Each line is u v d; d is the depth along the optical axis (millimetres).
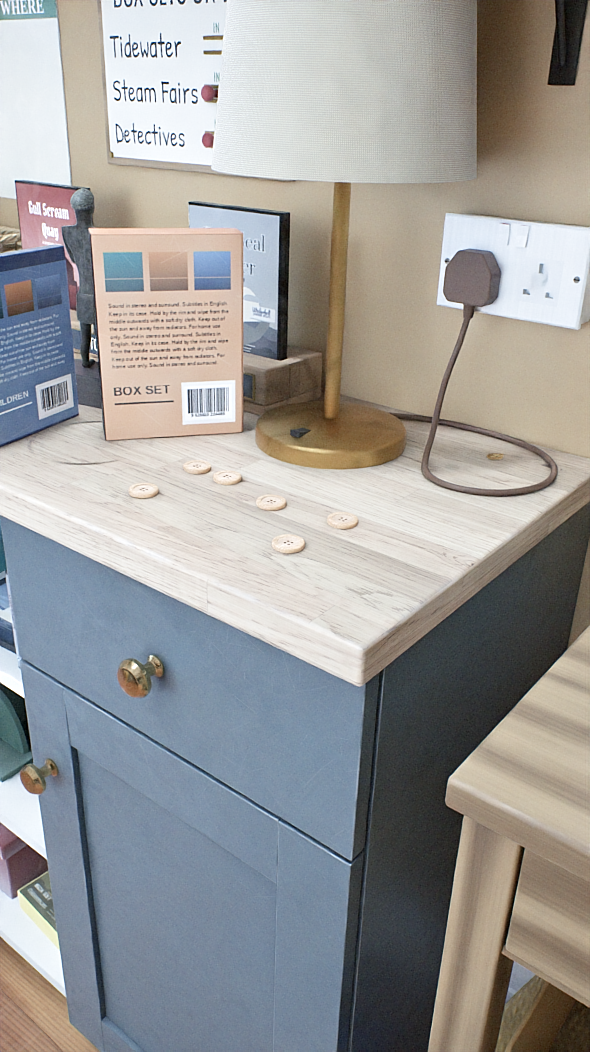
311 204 947
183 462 801
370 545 661
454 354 822
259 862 714
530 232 772
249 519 696
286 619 571
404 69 630
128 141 1065
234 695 659
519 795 523
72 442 838
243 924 778
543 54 749
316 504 726
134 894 893
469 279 800
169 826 802
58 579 762
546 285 779
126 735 780
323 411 865
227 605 604
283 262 895
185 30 957
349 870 643
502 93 781
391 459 820
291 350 973
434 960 886
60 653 804
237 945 797
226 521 691
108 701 779
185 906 834
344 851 639
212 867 778
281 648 584
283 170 657
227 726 678
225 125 690
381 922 724
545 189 786
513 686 820
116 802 850
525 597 769
